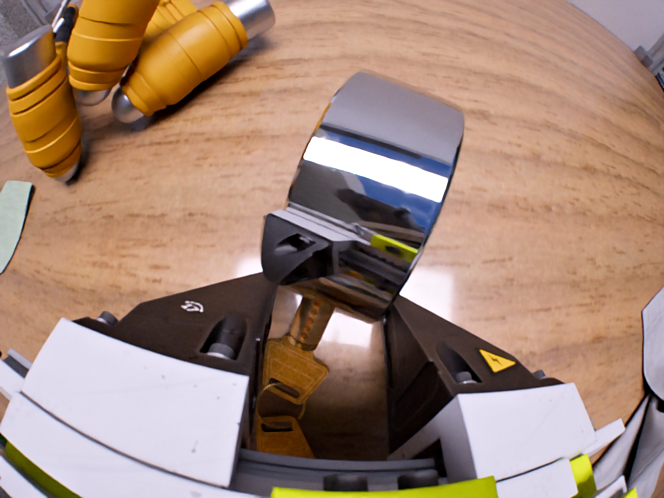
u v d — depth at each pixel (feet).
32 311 0.383
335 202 0.190
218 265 0.407
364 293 0.217
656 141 0.499
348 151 0.184
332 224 0.195
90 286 0.398
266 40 0.503
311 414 0.366
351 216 0.190
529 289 0.401
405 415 0.234
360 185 0.185
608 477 0.284
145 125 0.461
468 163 0.443
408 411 0.231
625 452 0.293
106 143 0.456
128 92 0.358
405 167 0.181
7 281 0.394
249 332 0.206
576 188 0.440
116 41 0.254
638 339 0.373
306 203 0.194
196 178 0.435
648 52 0.564
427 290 0.401
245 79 0.478
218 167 0.439
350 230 0.193
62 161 0.361
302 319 0.319
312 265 0.216
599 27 0.648
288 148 0.445
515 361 0.227
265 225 0.209
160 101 0.404
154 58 0.341
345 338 0.388
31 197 0.432
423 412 0.201
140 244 0.413
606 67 0.556
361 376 0.378
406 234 0.186
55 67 0.234
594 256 0.412
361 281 0.210
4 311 0.378
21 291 0.390
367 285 0.211
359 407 0.369
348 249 0.199
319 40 0.501
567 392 0.172
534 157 0.450
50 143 0.308
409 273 0.196
